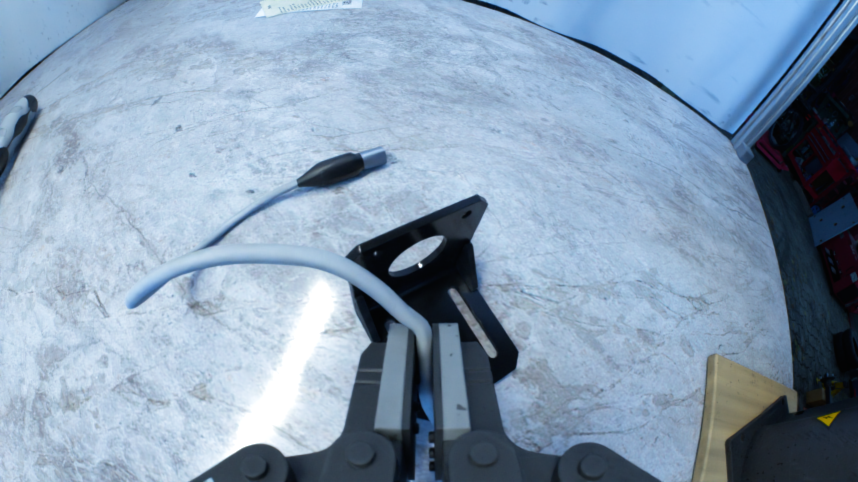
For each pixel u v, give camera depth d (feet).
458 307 0.453
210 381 0.348
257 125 0.567
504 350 0.422
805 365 3.899
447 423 0.183
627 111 0.808
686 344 0.472
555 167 0.618
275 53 0.705
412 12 0.908
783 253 5.520
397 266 0.469
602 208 0.587
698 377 0.442
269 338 0.393
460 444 0.165
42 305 0.310
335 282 0.444
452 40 0.826
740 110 0.886
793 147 8.809
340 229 0.484
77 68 0.667
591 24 0.969
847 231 5.018
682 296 0.521
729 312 0.523
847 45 9.082
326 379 0.381
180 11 0.883
